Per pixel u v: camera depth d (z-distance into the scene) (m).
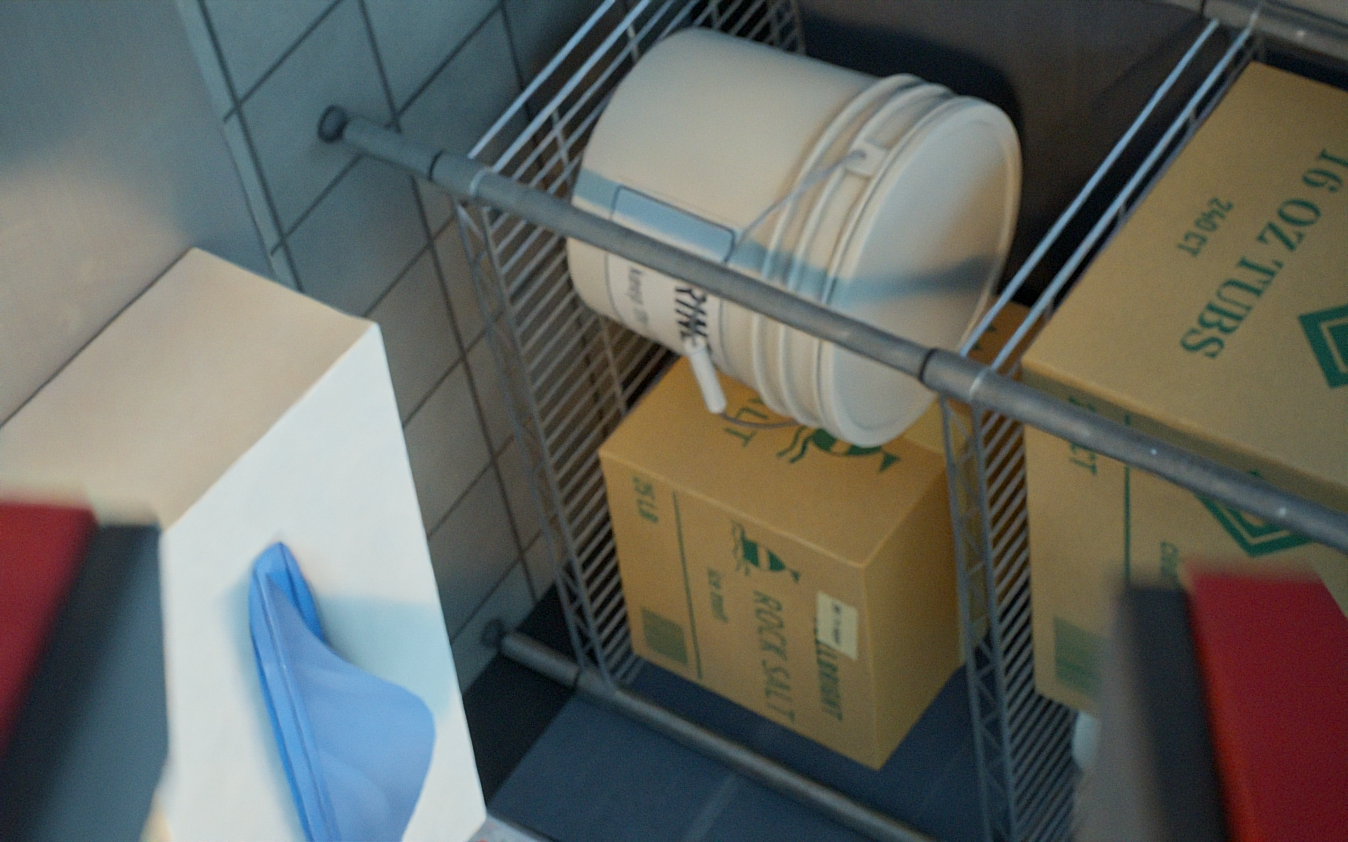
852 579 2.616
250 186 2.427
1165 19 2.500
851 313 2.401
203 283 0.888
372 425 0.884
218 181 0.898
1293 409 2.145
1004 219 2.579
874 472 2.661
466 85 2.626
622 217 2.491
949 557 2.748
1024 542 2.893
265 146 2.423
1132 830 0.072
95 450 0.847
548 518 2.748
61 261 0.853
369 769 0.937
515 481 2.965
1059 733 2.636
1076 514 2.314
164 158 0.873
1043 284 2.869
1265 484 2.073
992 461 2.743
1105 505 2.282
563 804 2.942
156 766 0.083
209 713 0.872
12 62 0.805
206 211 0.899
